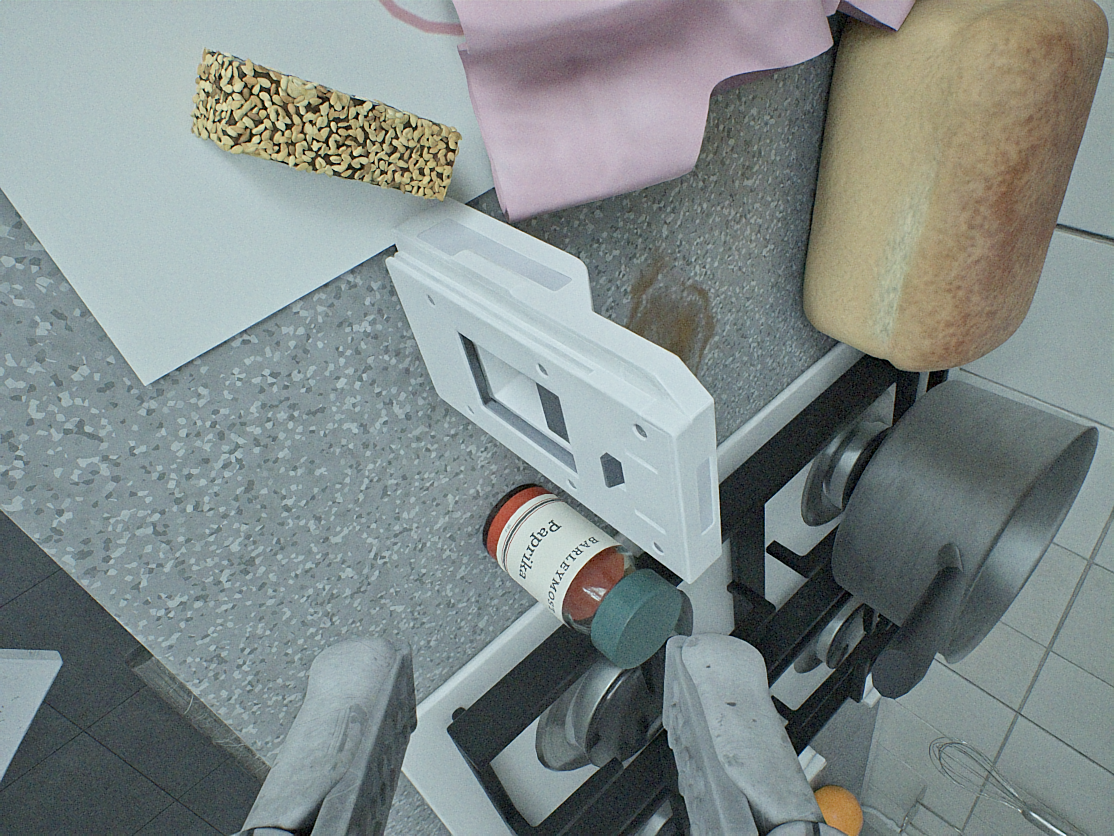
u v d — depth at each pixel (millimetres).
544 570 325
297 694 324
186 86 199
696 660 107
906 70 335
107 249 203
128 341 217
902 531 490
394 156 215
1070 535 698
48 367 208
